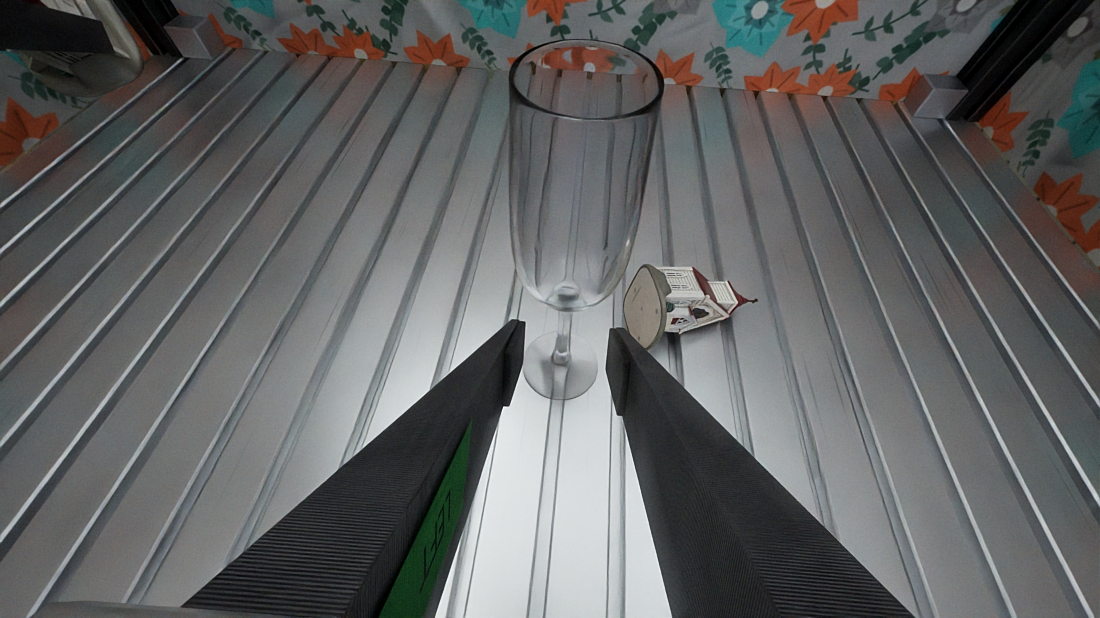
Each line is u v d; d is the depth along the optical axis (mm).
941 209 429
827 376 318
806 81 534
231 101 498
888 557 252
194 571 238
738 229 404
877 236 404
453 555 60
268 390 299
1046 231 415
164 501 257
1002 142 488
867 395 311
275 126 484
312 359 313
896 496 272
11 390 294
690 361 322
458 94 523
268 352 320
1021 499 279
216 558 242
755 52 512
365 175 438
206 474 274
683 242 392
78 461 269
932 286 371
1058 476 282
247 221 400
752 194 434
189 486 263
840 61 512
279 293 346
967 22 469
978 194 443
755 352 328
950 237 406
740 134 493
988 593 252
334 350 332
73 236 375
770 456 283
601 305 349
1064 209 420
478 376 75
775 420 298
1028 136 460
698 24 493
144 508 255
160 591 232
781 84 540
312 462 272
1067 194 419
